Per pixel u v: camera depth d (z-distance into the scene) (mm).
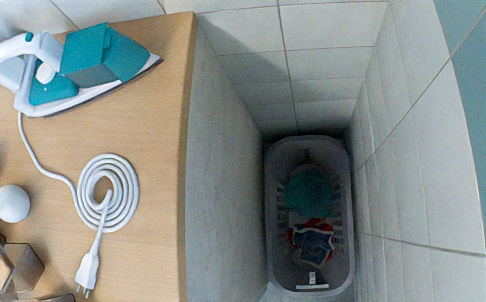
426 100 383
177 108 438
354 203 1087
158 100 443
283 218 1233
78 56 378
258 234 968
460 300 269
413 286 426
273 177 1091
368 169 803
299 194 1200
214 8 509
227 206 639
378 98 654
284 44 636
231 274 595
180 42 481
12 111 440
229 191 670
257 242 934
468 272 260
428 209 380
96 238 350
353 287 1117
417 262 415
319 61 710
